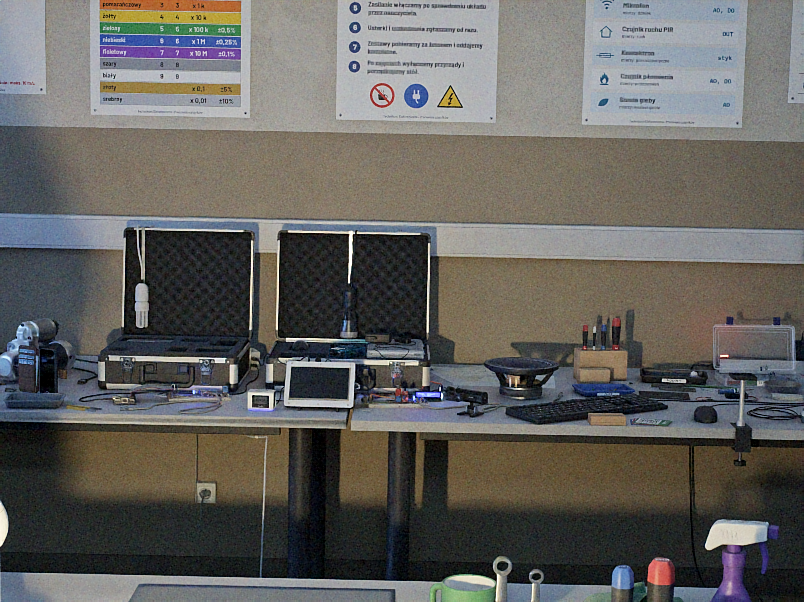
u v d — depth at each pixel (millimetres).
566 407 3868
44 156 4634
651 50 4573
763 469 4735
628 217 4642
